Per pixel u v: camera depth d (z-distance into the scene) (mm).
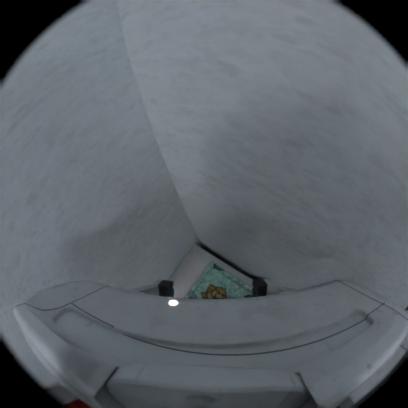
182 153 100
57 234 62
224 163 84
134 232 139
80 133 53
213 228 199
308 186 59
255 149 63
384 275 50
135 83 62
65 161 53
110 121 65
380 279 55
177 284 293
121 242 127
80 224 78
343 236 64
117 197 101
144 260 181
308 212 71
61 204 60
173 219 200
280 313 52
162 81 54
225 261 374
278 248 129
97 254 103
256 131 55
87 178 71
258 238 139
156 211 157
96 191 82
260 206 96
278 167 63
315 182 55
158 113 77
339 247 72
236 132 61
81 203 74
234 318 53
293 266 141
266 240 132
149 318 51
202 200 146
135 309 56
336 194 51
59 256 66
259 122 50
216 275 297
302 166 54
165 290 106
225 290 280
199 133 75
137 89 66
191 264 315
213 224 185
